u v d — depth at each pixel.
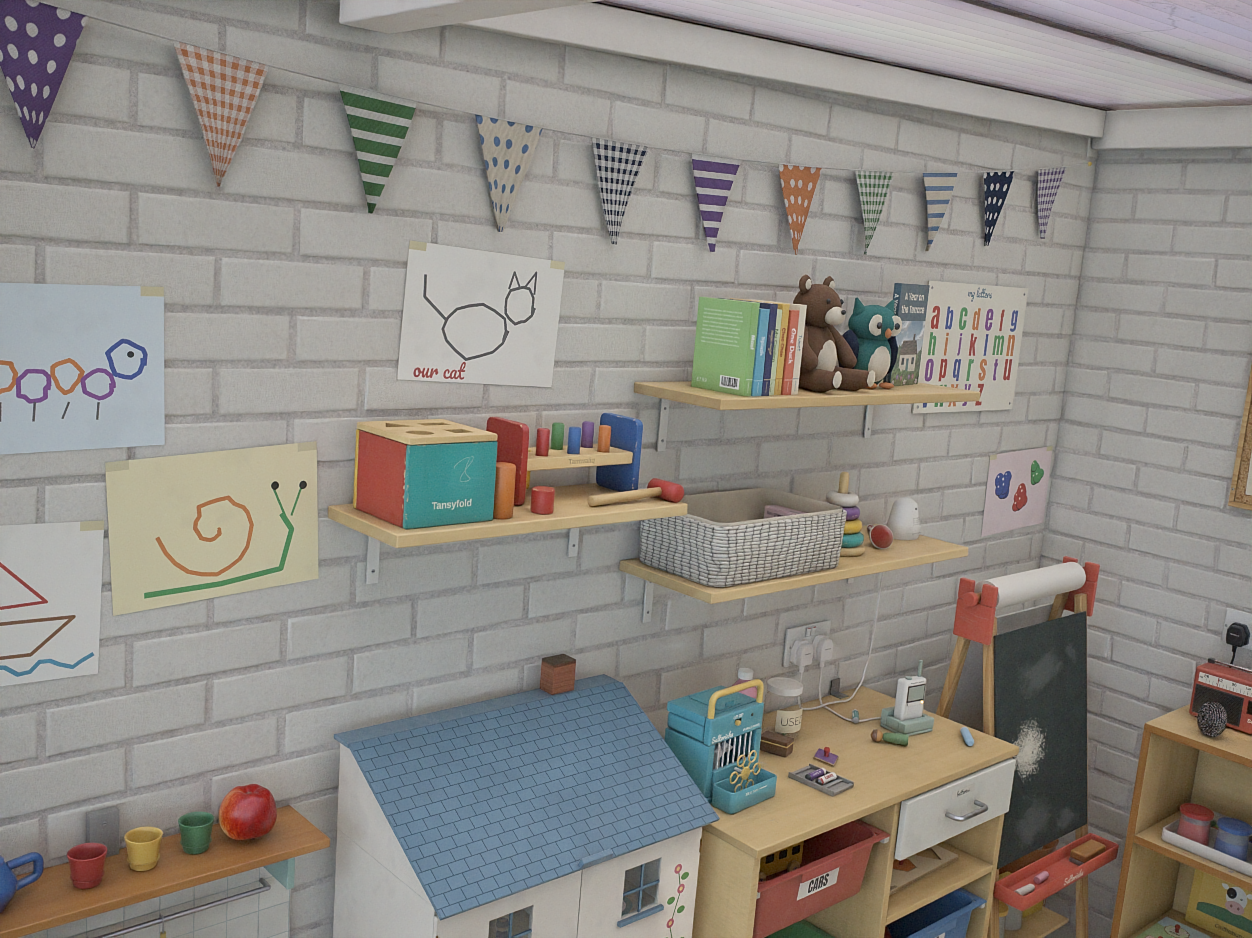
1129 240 3.044
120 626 1.630
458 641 2.015
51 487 1.539
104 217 1.521
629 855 1.912
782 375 2.136
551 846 1.814
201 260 1.612
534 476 2.058
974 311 2.837
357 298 1.775
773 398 2.092
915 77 2.495
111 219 1.527
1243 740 2.717
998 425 3.016
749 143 2.254
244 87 1.588
